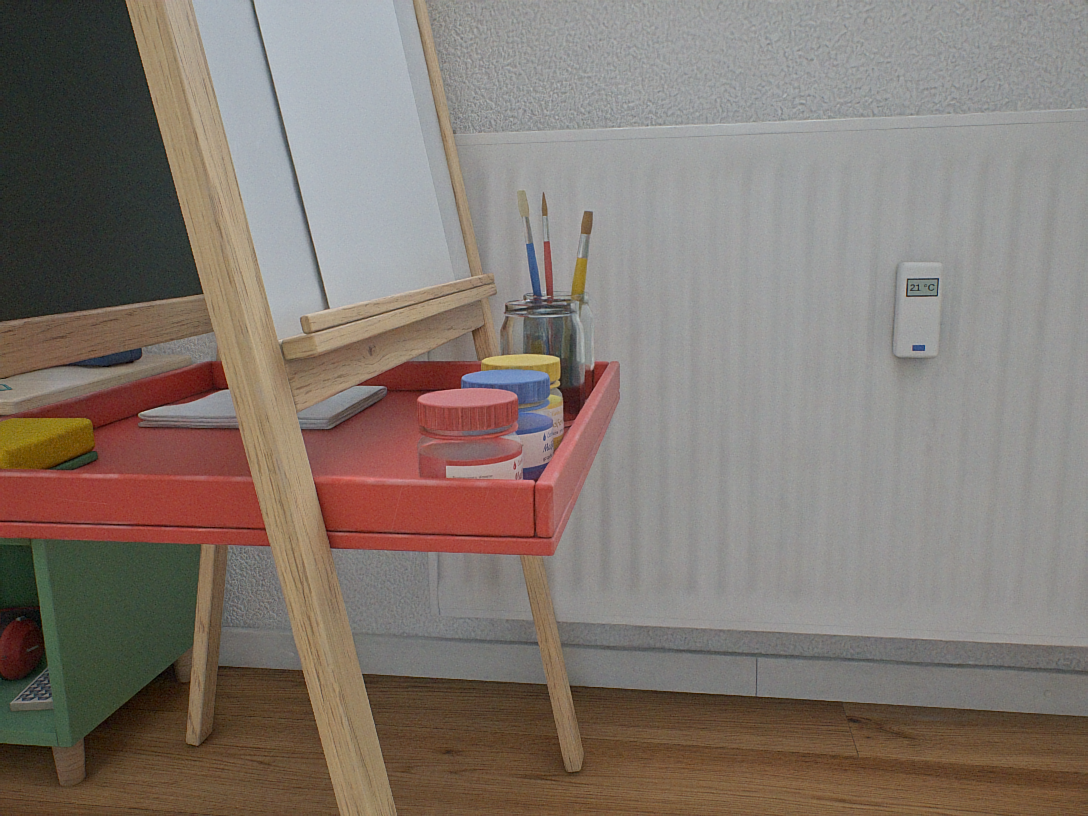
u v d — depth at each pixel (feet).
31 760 3.475
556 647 3.235
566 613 3.477
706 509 3.316
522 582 3.486
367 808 1.596
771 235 3.089
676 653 3.829
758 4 3.326
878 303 3.091
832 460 3.213
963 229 2.995
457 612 3.546
